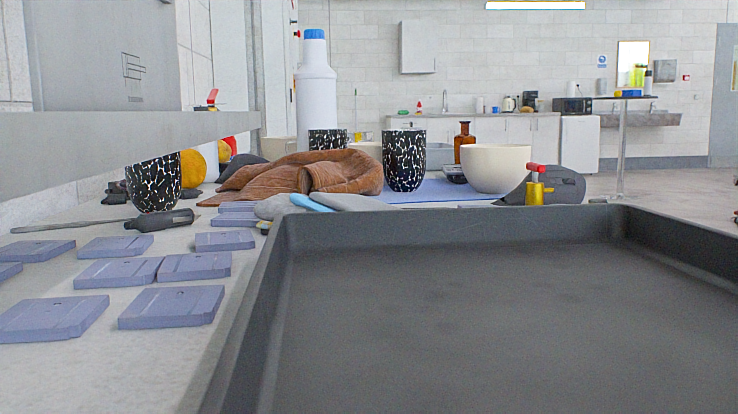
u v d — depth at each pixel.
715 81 9.168
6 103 0.834
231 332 0.255
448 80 8.820
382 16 8.601
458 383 0.284
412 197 0.905
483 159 0.902
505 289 0.430
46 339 0.356
